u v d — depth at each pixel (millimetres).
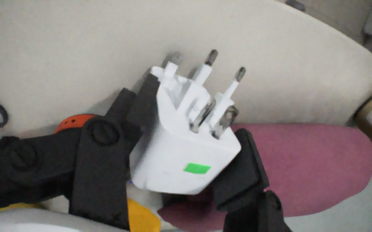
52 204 237
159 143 71
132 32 103
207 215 136
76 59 106
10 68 93
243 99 159
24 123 127
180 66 126
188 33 111
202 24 108
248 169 79
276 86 156
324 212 506
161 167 77
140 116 55
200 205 177
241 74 83
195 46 118
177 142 70
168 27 105
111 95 131
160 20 101
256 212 69
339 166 134
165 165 76
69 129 114
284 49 130
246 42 121
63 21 87
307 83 160
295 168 118
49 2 76
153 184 84
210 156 80
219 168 88
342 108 206
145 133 84
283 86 157
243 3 101
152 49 114
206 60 76
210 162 83
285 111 183
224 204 84
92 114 127
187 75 132
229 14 105
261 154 123
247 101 162
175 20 103
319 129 149
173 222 199
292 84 157
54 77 109
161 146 71
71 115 135
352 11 868
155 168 77
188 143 72
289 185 116
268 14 108
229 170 91
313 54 137
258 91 156
